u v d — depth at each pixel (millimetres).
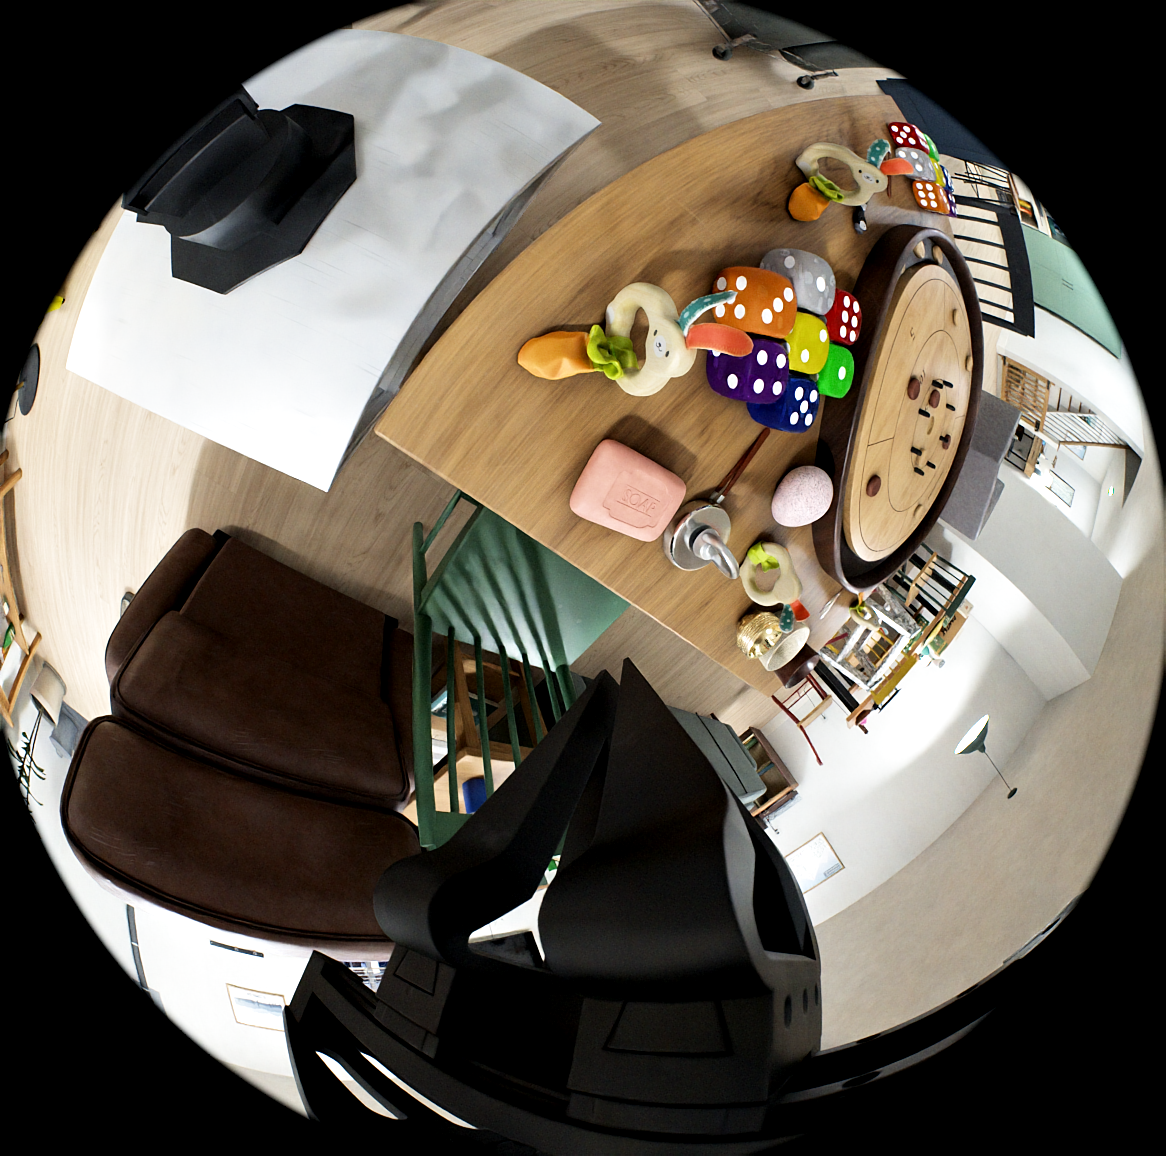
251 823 299
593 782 76
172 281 94
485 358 196
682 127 441
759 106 342
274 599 710
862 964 889
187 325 136
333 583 980
